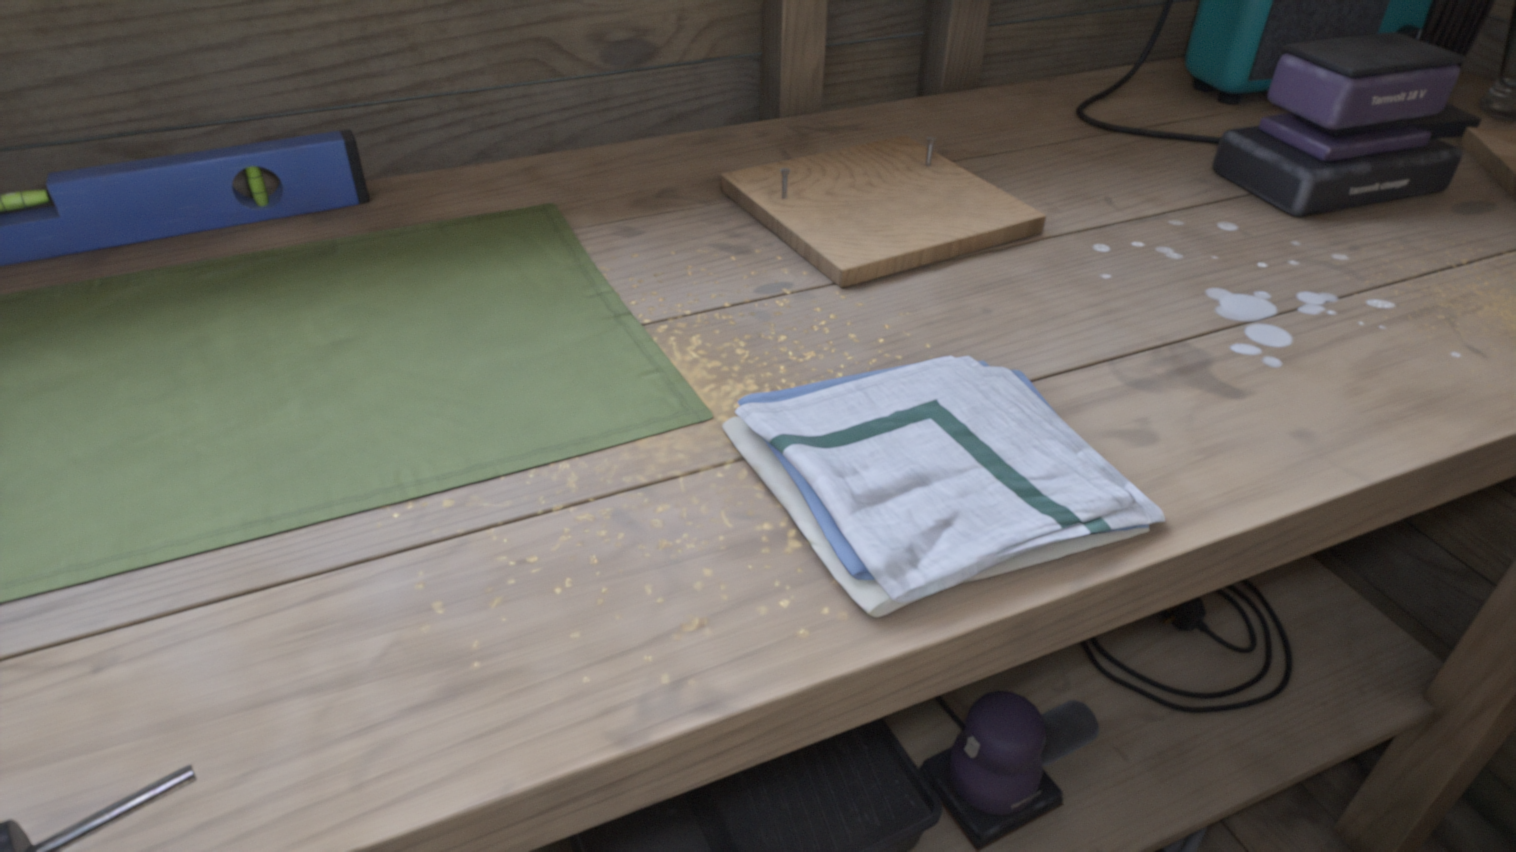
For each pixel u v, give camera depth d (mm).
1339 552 1404
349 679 412
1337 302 667
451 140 865
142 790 335
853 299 663
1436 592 1282
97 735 390
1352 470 527
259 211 740
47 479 508
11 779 374
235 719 396
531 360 599
